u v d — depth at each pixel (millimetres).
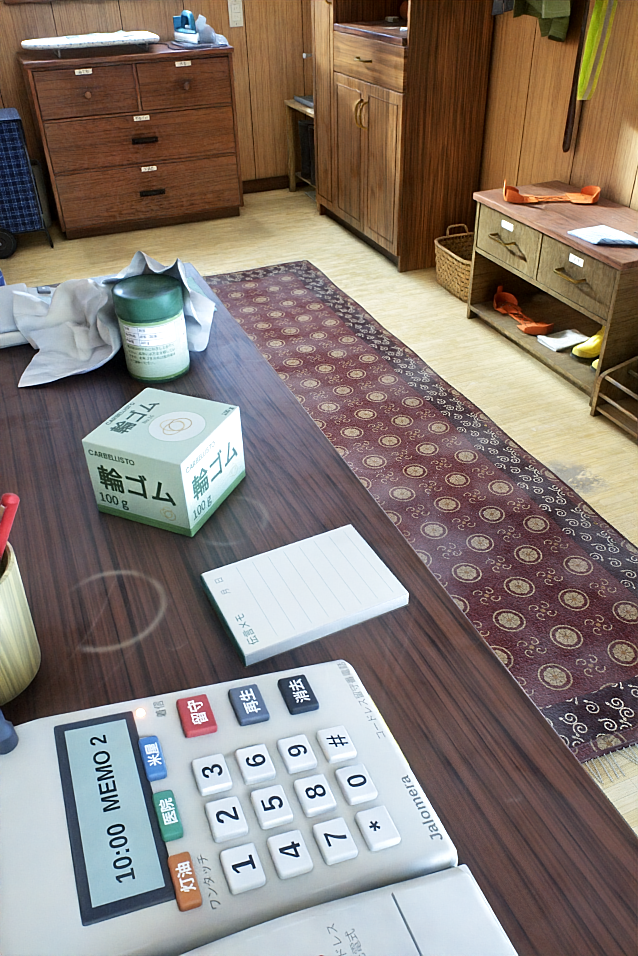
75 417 792
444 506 2008
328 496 672
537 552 1852
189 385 842
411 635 538
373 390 2519
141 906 334
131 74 3544
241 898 345
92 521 651
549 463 2166
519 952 371
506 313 2853
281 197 4379
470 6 2878
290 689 448
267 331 2908
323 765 412
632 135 2458
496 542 1886
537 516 1965
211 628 548
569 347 2609
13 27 3625
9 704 498
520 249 2559
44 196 3935
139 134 3693
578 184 2741
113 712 421
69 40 3475
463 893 347
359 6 3364
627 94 2437
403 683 504
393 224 3288
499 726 475
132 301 789
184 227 3977
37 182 3883
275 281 3319
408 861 372
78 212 3779
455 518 1966
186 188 3912
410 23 2829
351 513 652
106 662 525
